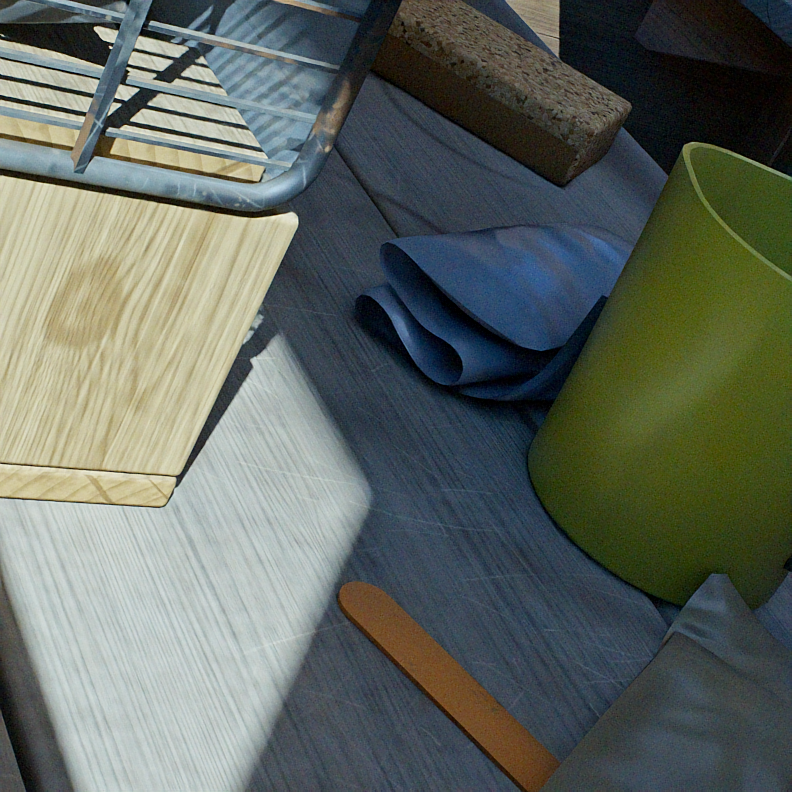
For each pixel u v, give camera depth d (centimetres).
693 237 44.4
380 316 53.1
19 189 33.3
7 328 35.4
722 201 49.5
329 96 34.8
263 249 36.7
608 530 46.7
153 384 38.0
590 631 44.5
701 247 44.0
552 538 47.4
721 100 147.7
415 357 51.3
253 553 40.9
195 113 36.8
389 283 53.1
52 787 32.3
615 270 56.0
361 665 39.3
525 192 68.0
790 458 44.5
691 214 44.7
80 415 37.7
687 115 147.2
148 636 36.9
